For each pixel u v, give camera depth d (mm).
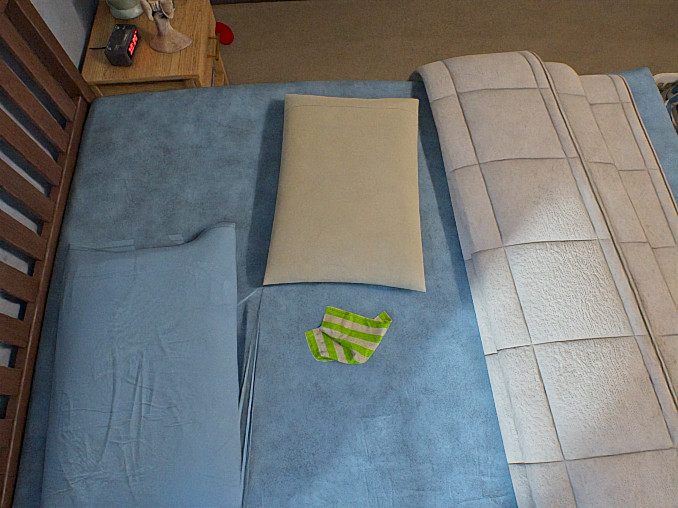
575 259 1116
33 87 1258
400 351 1125
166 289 1079
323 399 1079
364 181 1191
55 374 1032
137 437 945
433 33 2349
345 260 1125
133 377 989
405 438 1045
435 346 1129
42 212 1188
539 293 1081
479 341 1135
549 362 1019
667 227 1240
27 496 985
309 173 1208
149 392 978
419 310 1166
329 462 1025
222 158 1347
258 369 1109
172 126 1380
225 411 995
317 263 1127
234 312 1110
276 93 1437
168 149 1358
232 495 945
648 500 902
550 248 1124
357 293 1185
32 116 1160
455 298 1178
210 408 981
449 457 1029
